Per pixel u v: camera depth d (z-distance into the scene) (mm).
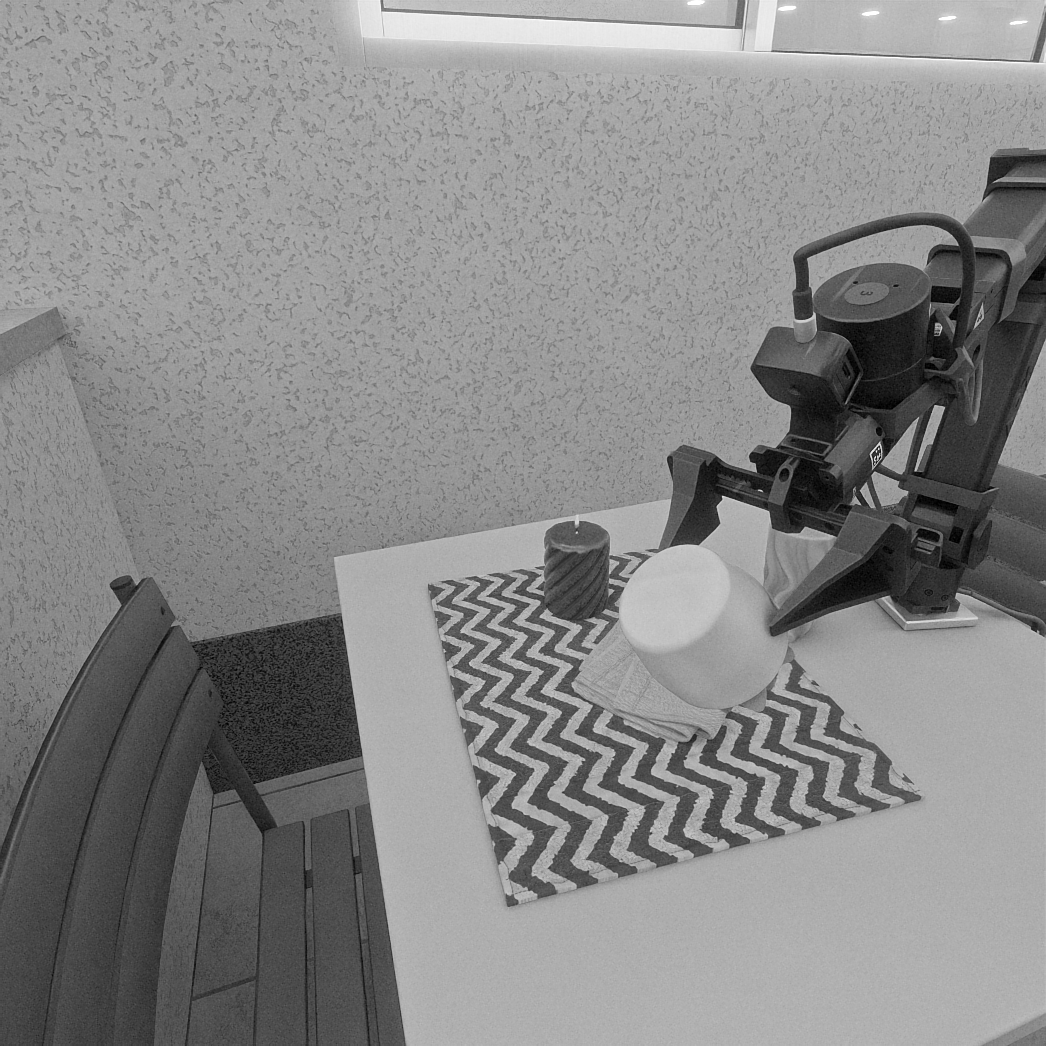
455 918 434
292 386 1143
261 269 1050
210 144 960
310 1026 1041
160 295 1021
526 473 1366
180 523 1183
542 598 763
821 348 340
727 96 1166
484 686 630
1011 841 475
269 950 712
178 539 1194
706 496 432
